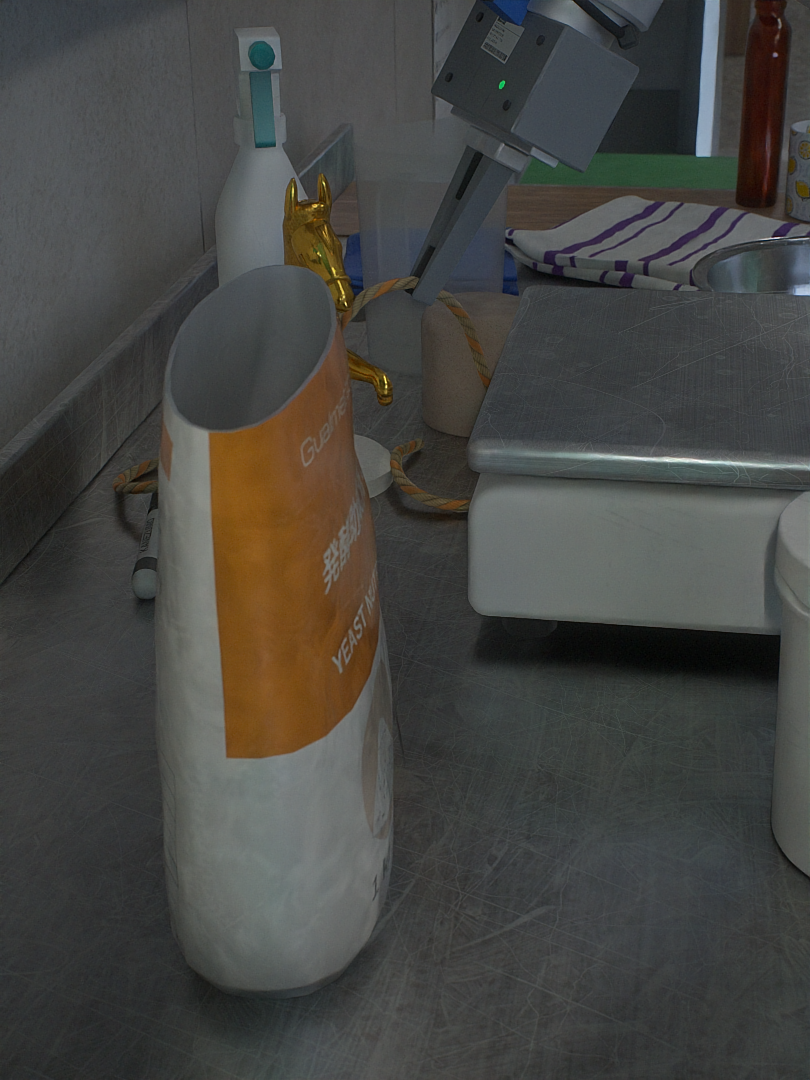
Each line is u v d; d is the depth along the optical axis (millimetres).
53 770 730
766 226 1485
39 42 1035
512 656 816
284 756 532
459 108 992
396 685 793
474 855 668
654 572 795
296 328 651
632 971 602
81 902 644
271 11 1585
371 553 600
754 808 694
